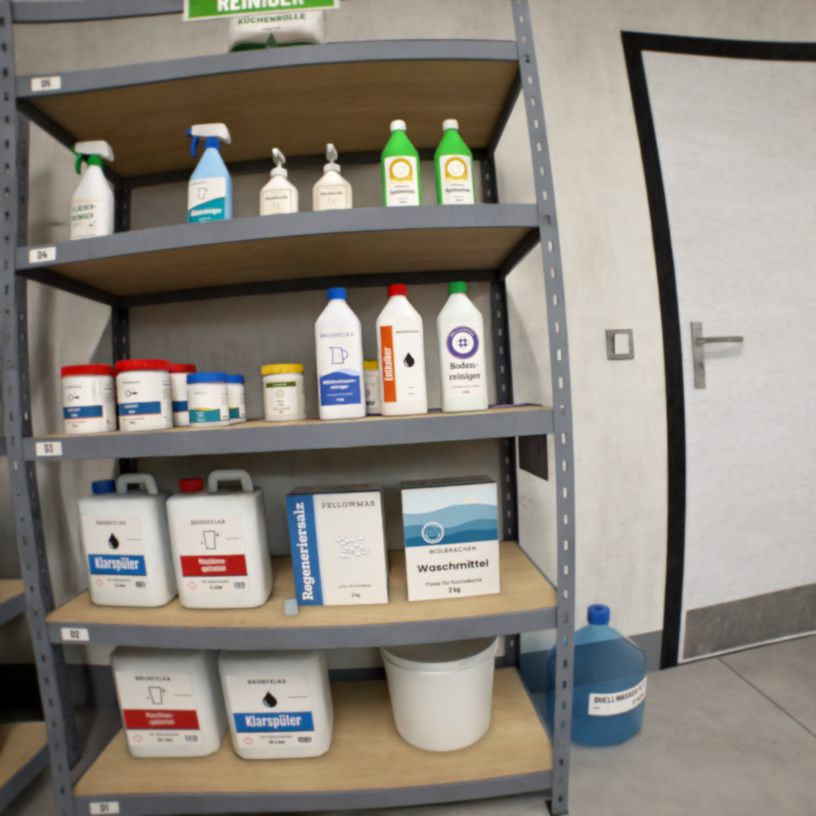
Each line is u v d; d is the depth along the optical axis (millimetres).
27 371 1002
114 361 1187
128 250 786
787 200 1323
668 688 1219
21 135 972
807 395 1334
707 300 1310
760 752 933
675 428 1304
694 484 1315
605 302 1292
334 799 820
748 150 1313
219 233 795
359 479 1264
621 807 842
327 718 970
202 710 919
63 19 774
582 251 1287
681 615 1321
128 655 903
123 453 791
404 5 1250
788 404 1330
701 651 1326
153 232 788
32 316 1207
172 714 902
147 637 797
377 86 938
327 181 874
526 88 817
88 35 1201
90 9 777
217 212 872
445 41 810
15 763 882
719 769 902
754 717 1041
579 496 1296
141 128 976
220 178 872
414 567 920
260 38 880
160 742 899
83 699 1228
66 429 840
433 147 1232
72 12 775
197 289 1213
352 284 1235
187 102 910
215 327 1238
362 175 1253
